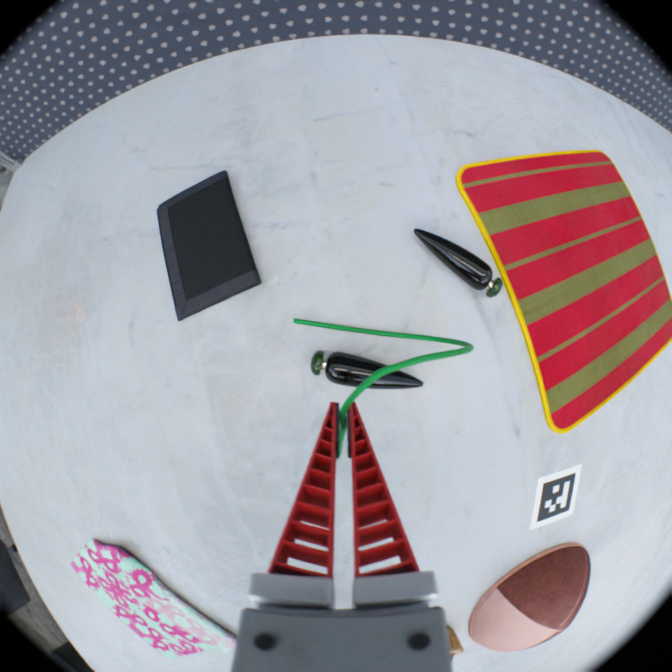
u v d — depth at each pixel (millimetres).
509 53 259
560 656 159
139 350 252
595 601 173
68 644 694
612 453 205
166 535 233
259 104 270
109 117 297
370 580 76
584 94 245
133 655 212
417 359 152
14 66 115
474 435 223
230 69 283
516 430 220
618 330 214
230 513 231
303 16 240
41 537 244
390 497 112
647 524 180
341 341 238
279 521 228
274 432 236
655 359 207
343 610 69
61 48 149
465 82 256
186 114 278
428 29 252
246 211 256
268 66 277
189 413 242
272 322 244
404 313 237
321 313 242
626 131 234
